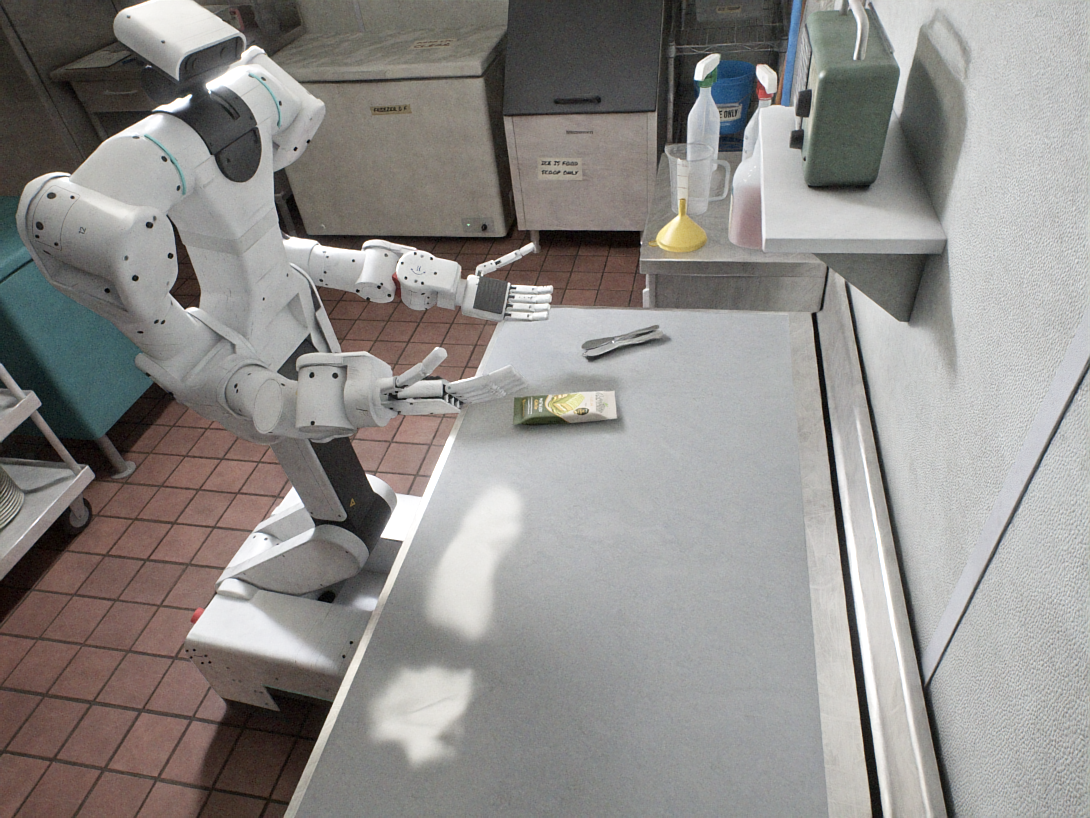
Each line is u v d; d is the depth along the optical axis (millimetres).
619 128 3059
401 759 885
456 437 1313
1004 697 611
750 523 1103
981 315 713
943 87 886
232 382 1035
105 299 942
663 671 937
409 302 1404
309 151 3564
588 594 1035
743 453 1215
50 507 2261
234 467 2623
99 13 3808
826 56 890
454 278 1358
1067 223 553
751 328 1476
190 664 2029
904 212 886
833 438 1222
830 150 911
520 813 826
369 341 3150
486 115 3278
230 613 1683
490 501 1188
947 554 766
